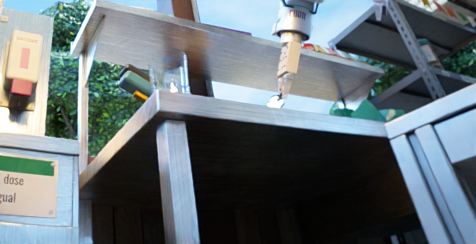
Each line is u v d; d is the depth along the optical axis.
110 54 1.347
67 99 7.572
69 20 8.405
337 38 1.965
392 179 0.997
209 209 1.206
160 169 0.615
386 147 0.868
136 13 1.193
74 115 7.886
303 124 0.725
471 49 6.597
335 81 1.606
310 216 1.237
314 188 1.112
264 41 1.365
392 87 1.609
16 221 0.618
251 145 0.767
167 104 0.628
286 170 0.929
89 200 1.021
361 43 2.042
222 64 1.438
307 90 1.651
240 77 1.522
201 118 0.648
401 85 1.569
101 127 7.818
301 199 1.216
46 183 0.674
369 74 1.580
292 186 1.064
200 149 0.763
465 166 0.294
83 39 1.272
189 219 0.550
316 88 1.643
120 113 7.737
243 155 0.811
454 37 2.056
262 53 1.396
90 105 7.545
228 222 1.252
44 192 0.663
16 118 1.127
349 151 0.860
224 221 1.249
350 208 1.101
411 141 0.322
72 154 0.722
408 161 0.312
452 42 2.098
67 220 0.653
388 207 0.988
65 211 0.660
